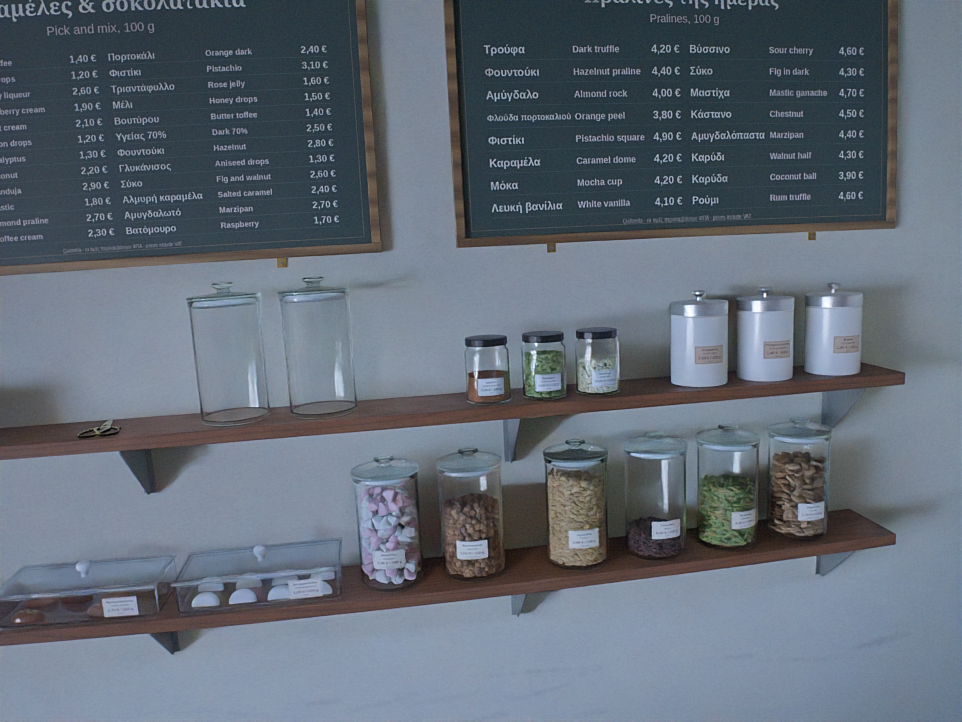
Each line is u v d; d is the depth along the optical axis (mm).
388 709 1539
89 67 1252
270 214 1337
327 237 1359
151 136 1285
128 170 1289
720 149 1442
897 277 1556
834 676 1696
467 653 1545
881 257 1543
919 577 1688
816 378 1402
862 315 1557
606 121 1400
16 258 1283
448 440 1465
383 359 1421
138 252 1313
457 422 1294
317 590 1314
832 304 1400
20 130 1251
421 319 1420
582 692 1601
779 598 1638
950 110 1514
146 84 1270
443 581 1381
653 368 1505
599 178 1416
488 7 1335
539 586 1367
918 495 1651
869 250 1536
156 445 1224
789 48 1430
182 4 1258
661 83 1404
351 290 1391
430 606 1516
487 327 1441
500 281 1430
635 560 1427
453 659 1543
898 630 1703
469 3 1329
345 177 1346
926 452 1636
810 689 1692
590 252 1448
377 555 1331
